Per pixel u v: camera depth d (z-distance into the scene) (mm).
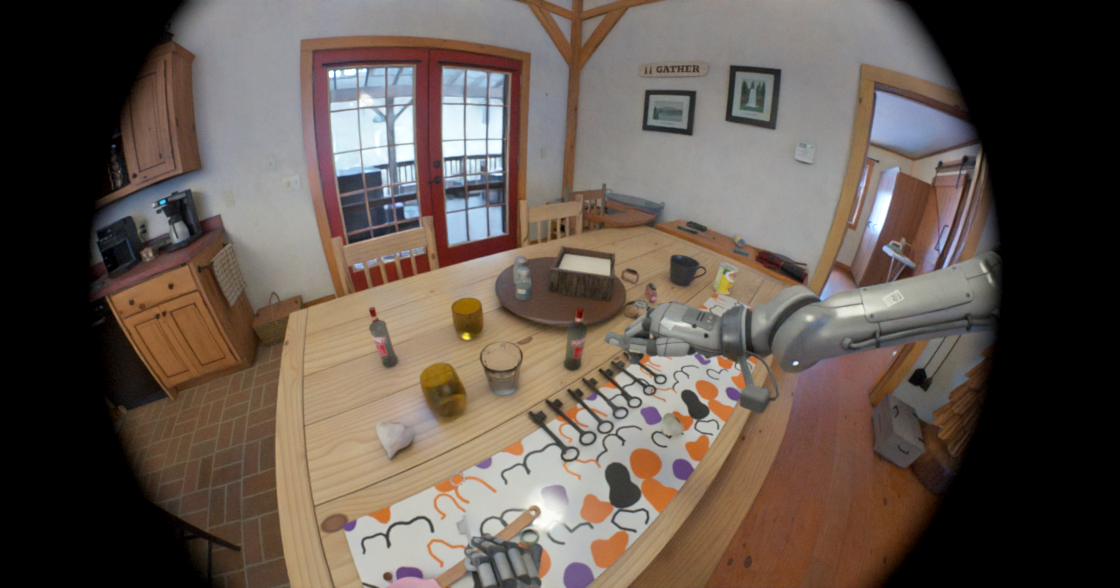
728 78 1462
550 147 2807
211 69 686
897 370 903
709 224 2003
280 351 1431
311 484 292
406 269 2362
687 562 398
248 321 1374
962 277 68
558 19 2123
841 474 750
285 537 198
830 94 953
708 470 373
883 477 613
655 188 2311
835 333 165
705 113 1717
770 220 1589
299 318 678
